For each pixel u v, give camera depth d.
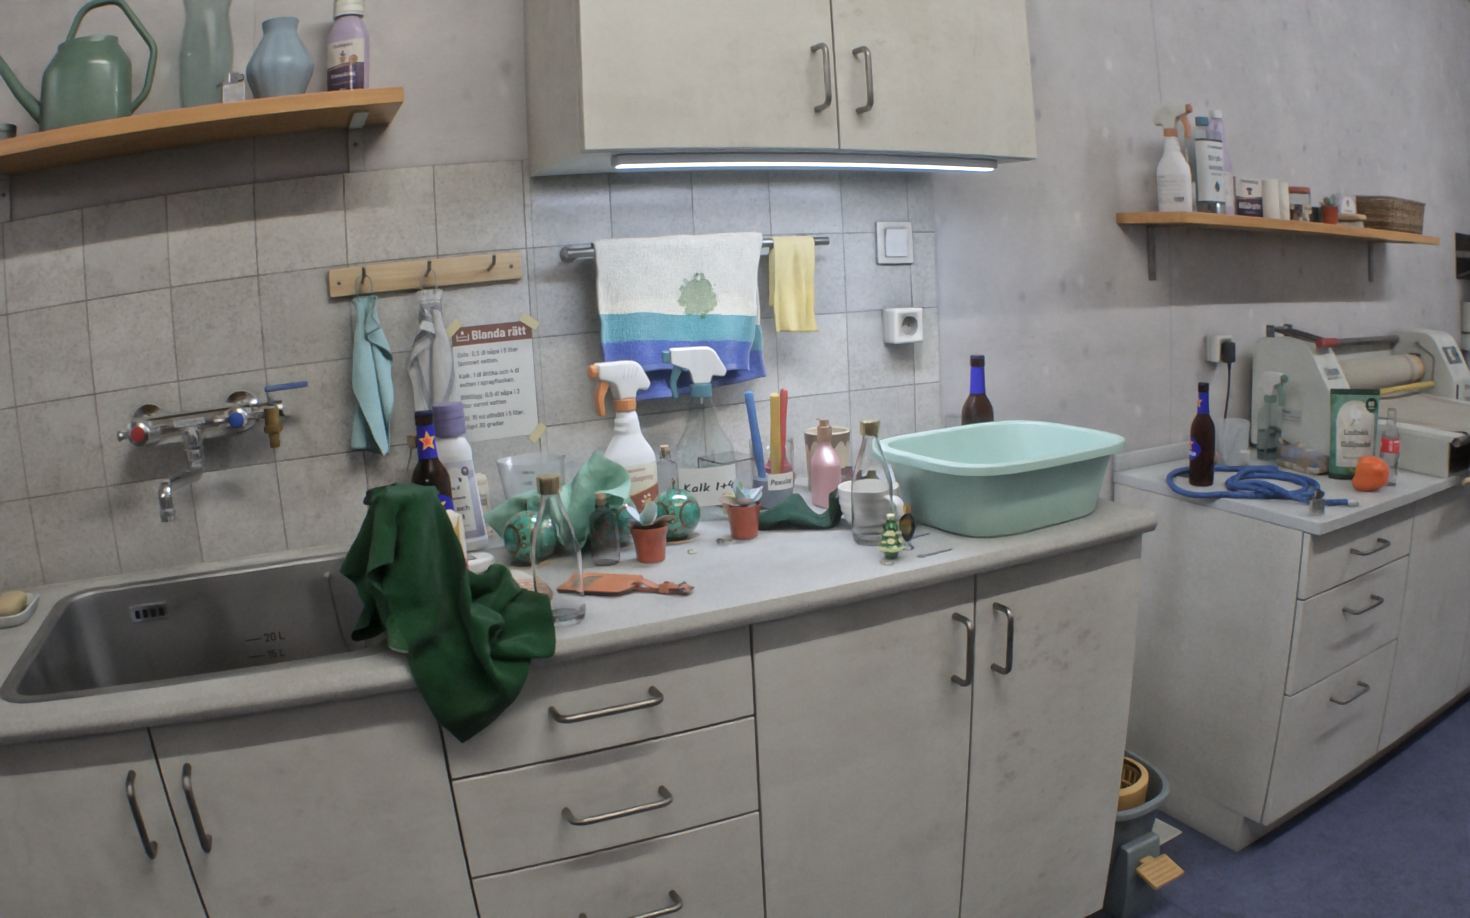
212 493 1.481
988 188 2.014
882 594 1.317
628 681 1.216
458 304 1.607
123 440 1.401
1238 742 1.985
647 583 1.296
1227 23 2.269
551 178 1.635
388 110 1.382
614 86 1.332
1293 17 2.393
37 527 1.351
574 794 1.210
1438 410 2.323
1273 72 2.373
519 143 1.609
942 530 1.508
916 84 1.529
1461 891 1.626
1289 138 2.434
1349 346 2.605
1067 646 1.521
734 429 1.854
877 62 1.494
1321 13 2.454
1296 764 1.915
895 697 1.391
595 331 1.714
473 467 1.509
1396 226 2.430
